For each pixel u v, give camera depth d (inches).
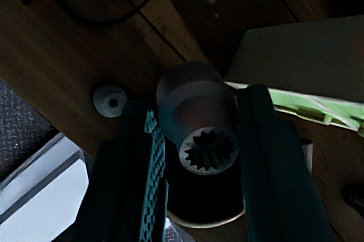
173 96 4.49
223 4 13.09
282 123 3.63
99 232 2.86
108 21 11.52
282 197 2.83
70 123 11.86
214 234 15.09
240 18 13.47
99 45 11.70
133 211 3.07
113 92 10.73
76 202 38.25
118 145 3.80
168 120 4.60
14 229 36.12
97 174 3.50
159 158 4.62
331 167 17.02
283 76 9.96
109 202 3.13
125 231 2.89
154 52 12.47
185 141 3.92
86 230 2.91
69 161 39.11
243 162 3.37
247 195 3.04
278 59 10.58
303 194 2.82
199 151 4.46
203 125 3.85
